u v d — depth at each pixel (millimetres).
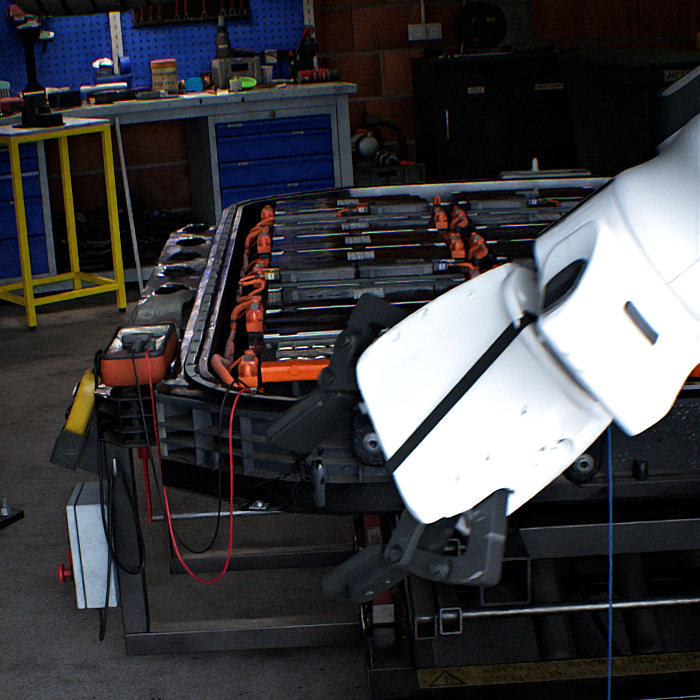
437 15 8041
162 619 3666
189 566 3655
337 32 7964
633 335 631
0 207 7203
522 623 3482
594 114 6561
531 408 692
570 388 686
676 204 635
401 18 8007
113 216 6825
